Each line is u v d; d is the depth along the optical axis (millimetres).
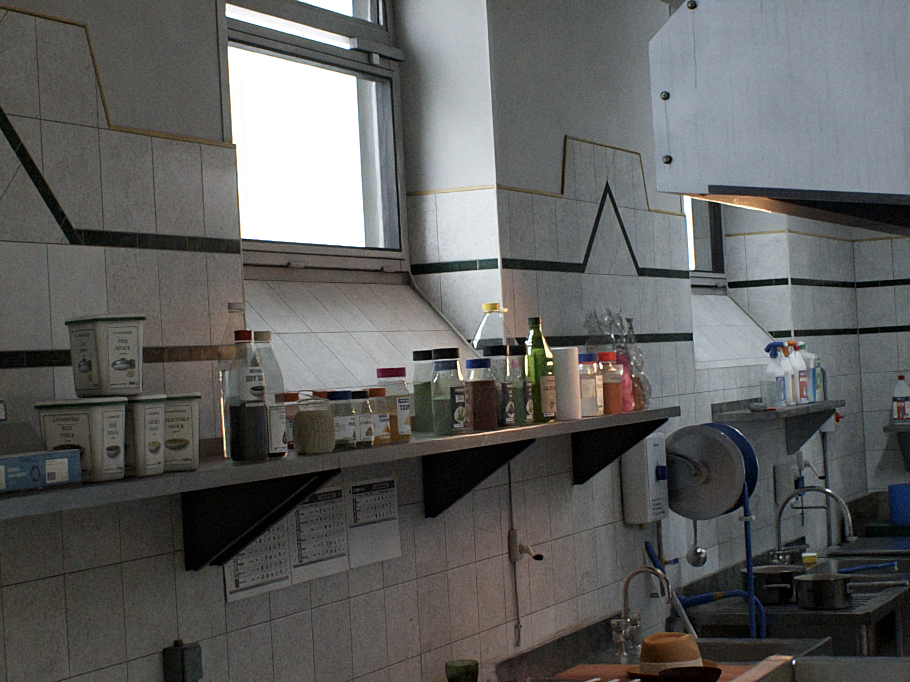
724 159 2810
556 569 6299
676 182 2839
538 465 6207
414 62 6129
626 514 6883
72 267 3973
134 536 4124
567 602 6371
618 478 6882
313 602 4817
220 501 4279
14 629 3736
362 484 5087
